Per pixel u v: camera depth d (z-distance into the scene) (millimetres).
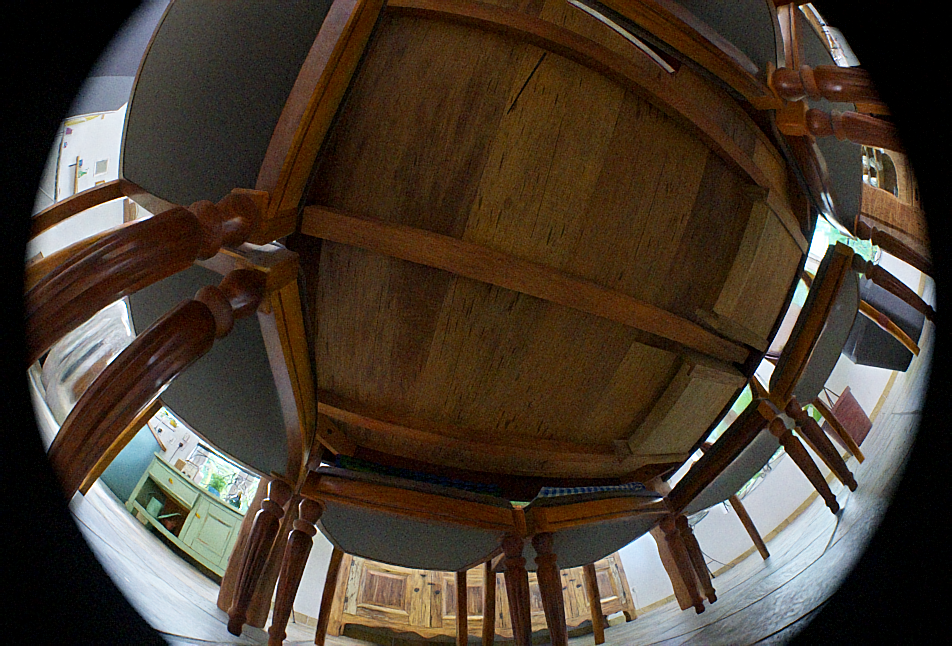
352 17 144
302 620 733
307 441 374
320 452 765
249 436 352
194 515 768
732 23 115
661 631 262
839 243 278
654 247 632
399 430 779
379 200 571
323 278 637
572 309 695
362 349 722
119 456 573
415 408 812
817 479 211
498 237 617
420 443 881
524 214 597
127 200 1499
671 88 415
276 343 273
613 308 638
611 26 234
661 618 476
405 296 666
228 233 175
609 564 1368
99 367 417
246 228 192
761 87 153
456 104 493
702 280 673
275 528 308
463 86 476
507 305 684
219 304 174
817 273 356
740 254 600
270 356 280
